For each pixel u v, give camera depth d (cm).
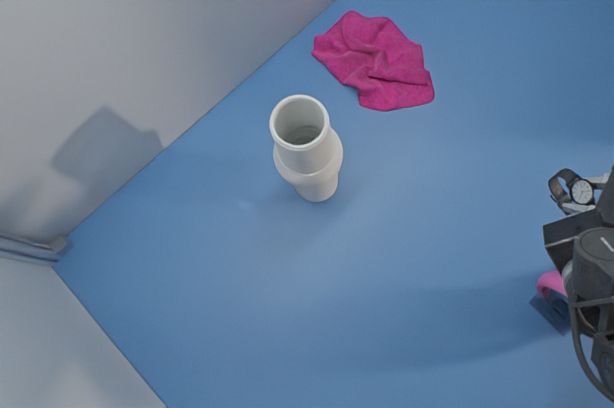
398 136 100.0
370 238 94.7
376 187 97.3
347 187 97.4
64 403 63.3
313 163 74.2
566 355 88.5
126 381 82.5
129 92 80.2
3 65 59.4
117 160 91.0
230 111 102.1
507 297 91.3
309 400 87.3
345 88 103.0
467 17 106.9
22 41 59.0
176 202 97.3
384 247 94.2
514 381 87.5
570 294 51.8
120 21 68.3
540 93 101.9
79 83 70.8
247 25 91.1
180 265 94.0
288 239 94.9
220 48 90.0
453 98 102.0
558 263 55.4
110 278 93.6
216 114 102.0
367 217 95.8
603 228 48.2
